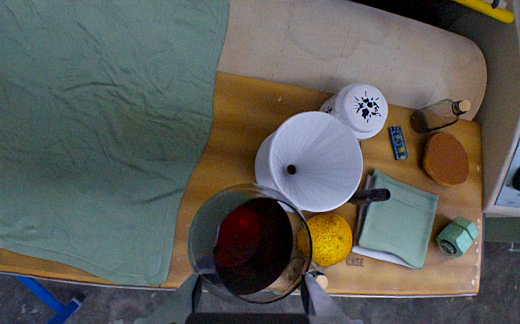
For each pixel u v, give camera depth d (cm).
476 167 58.2
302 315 15.1
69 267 40.0
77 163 41.8
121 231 42.1
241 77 49.0
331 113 42.0
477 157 58.5
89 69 43.6
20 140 40.3
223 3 45.4
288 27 47.7
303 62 49.3
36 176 40.3
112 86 44.1
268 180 43.9
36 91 41.5
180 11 44.1
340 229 46.2
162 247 43.1
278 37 47.6
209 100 47.2
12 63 40.9
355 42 50.3
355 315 146.4
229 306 133.2
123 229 42.2
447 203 55.5
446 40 55.8
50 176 40.8
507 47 55.3
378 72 52.0
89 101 43.1
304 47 48.7
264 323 14.4
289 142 41.7
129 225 42.4
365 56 50.9
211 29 45.4
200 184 45.5
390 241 50.2
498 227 113.7
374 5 64.5
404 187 52.4
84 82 43.3
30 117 40.9
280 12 47.6
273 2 47.6
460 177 54.1
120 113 44.0
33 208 39.7
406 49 52.5
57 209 40.5
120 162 43.2
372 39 51.1
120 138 43.5
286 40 47.9
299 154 45.2
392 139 54.0
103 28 43.0
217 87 47.9
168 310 21.5
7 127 40.0
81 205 41.3
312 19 48.8
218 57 47.0
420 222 51.9
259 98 49.3
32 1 39.8
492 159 56.9
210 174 46.0
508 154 53.9
